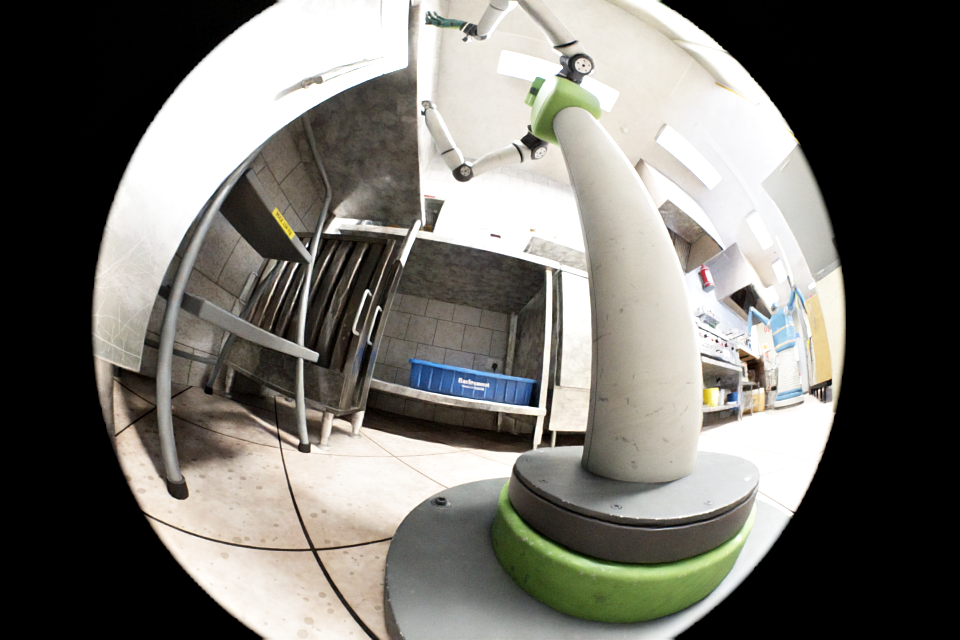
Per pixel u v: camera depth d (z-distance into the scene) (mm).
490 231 1185
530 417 1001
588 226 283
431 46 781
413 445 666
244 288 452
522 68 1043
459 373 863
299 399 365
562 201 2217
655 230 200
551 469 190
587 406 838
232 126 56
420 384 833
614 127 1398
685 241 1999
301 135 413
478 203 2002
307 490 208
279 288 506
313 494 206
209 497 65
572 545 86
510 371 1513
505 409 786
